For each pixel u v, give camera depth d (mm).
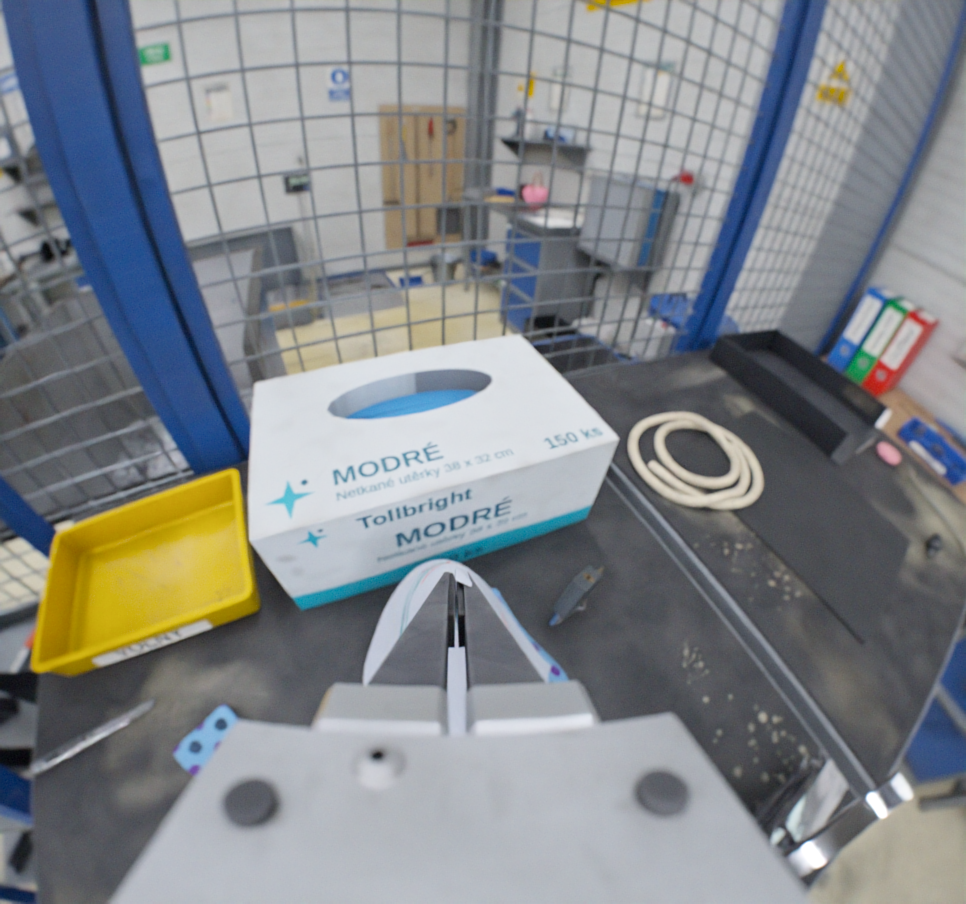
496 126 2990
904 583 385
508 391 398
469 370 426
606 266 2383
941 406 995
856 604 363
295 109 2404
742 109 1275
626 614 366
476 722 53
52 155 188
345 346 2667
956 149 651
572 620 361
